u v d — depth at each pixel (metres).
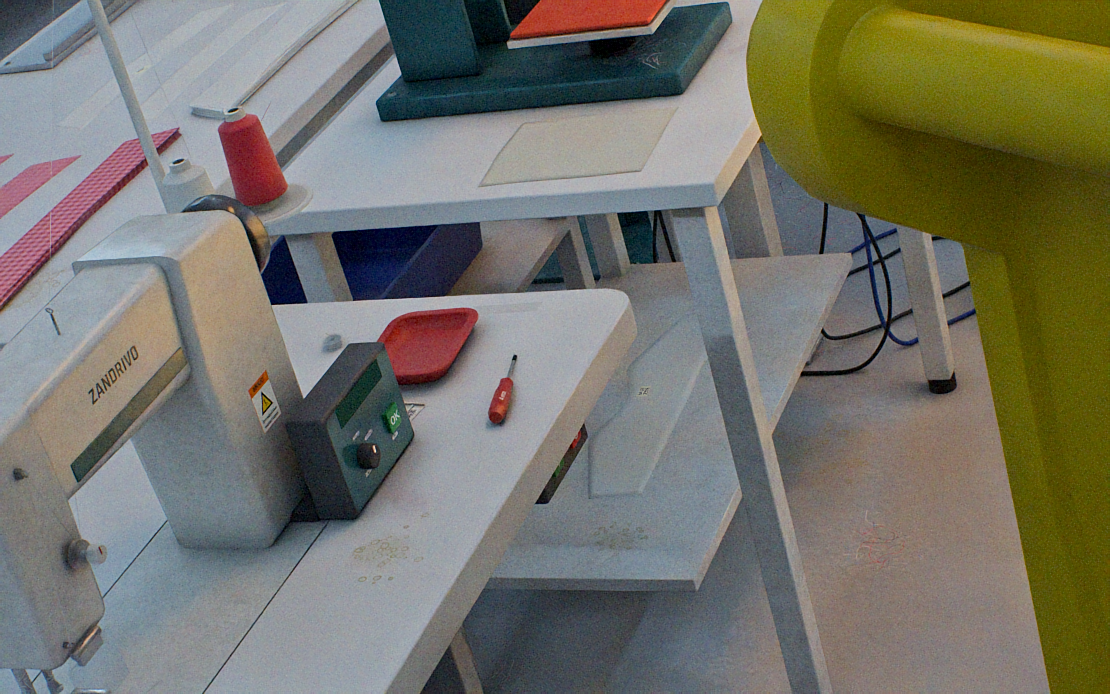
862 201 1.317
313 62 2.928
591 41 2.591
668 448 2.894
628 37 2.585
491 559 1.850
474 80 2.621
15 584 1.593
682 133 2.392
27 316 2.400
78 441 1.664
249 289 1.875
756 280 3.261
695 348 3.117
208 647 1.789
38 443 1.614
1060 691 1.618
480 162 2.465
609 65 2.551
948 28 1.228
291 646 1.759
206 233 1.821
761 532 2.533
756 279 3.264
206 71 3.011
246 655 1.764
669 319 3.220
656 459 2.873
